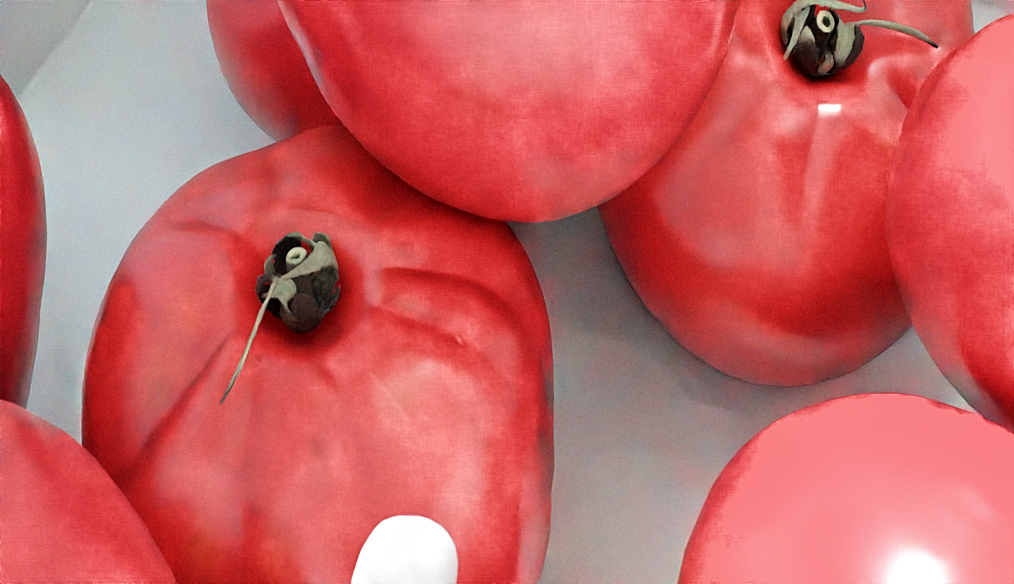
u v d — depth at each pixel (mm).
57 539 227
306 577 275
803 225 333
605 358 381
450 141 292
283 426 283
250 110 375
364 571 276
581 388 376
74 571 225
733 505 261
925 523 241
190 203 324
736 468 270
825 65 340
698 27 298
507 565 288
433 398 286
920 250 285
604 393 375
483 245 311
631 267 350
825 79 345
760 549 250
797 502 251
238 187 318
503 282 311
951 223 274
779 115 333
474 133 290
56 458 242
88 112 430
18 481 232
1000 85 271
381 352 290
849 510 245
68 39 447
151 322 302
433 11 283
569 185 298
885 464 250
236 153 420
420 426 284
